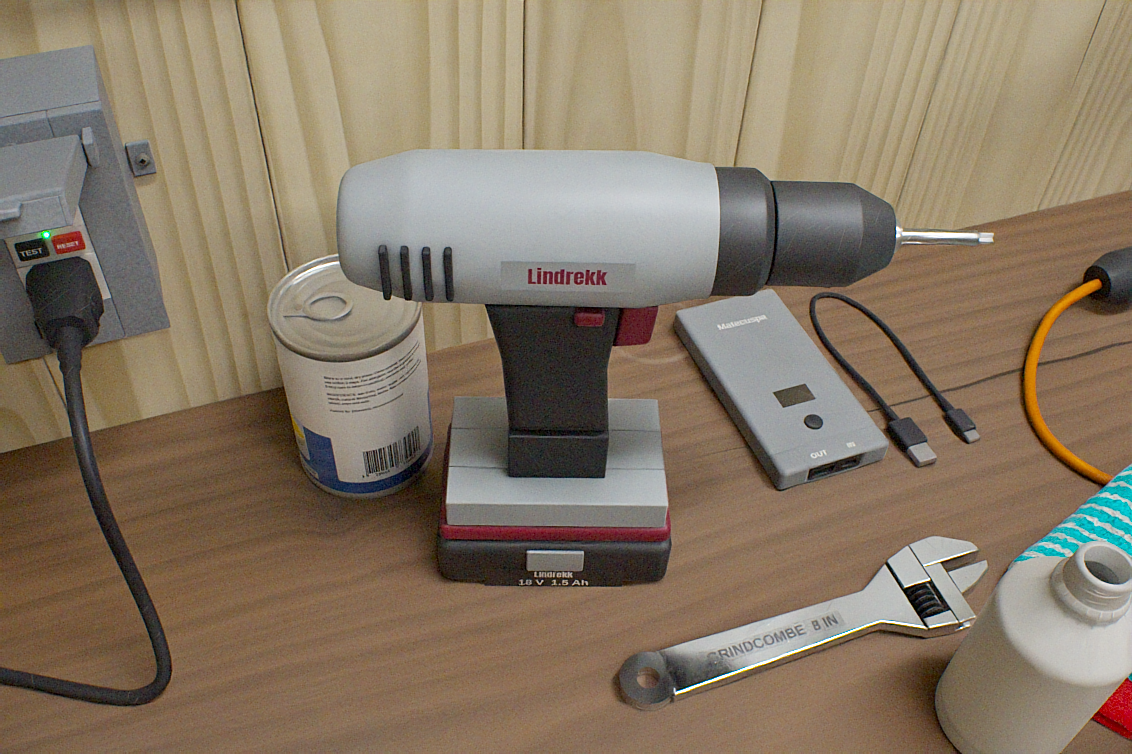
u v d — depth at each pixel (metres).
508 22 0.511
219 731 0.474
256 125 0.501
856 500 0.577
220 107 0.488
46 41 0.438
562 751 0.473
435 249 0.387
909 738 0.481
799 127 0.628
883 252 0.406
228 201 0.525
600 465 0.492
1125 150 0.758
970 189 0.726
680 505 0.571
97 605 0.516
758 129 0.617
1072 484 0.589
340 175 0.538
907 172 0.692
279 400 0.615
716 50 0.567
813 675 0.502
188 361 0.586
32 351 0.477
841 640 0.509
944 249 0.733
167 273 0.541
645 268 0.391
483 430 0.519
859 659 0.509
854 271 0.405
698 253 0.392
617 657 0.506
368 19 0.484
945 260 0.724
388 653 0.504
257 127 0.502
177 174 0.504
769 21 0.565
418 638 0.510
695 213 0.389
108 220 0.445
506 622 0.518
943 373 0.647
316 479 0.568
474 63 0.520
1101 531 0.541
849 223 0.397
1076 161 0.746
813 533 0.560
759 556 0.549
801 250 0.399
